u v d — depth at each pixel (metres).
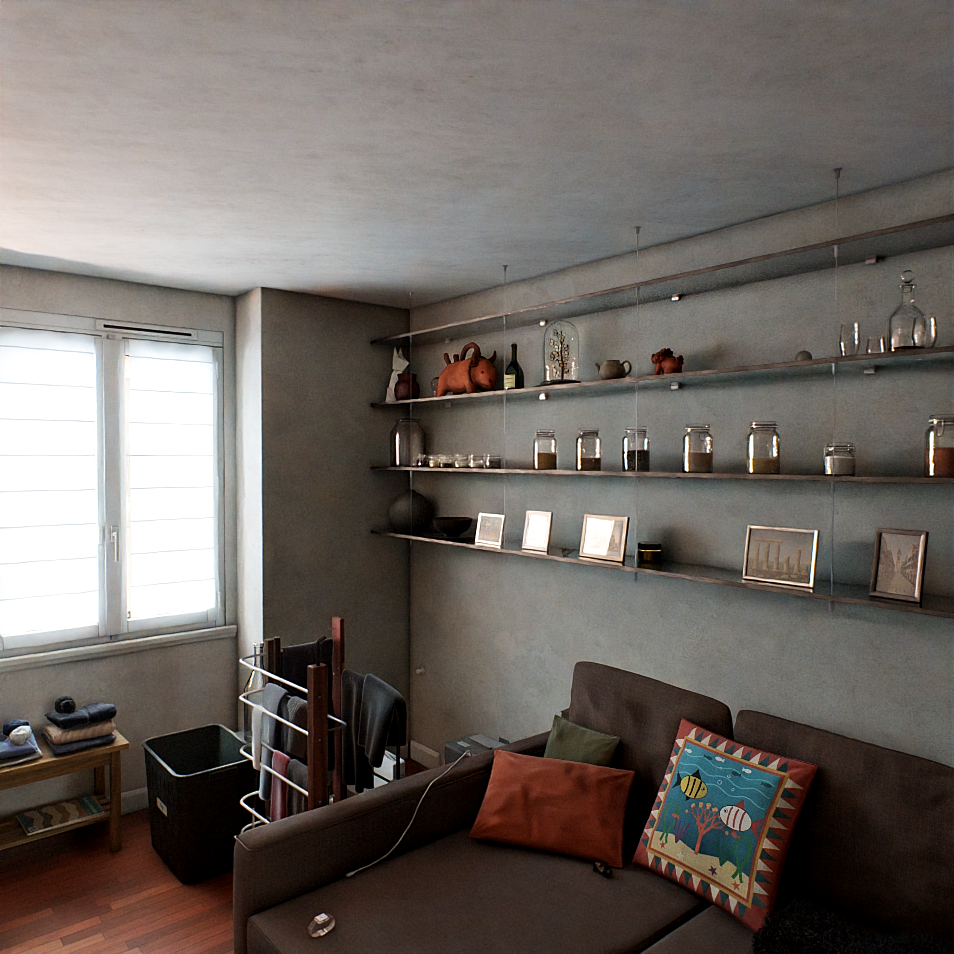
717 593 2.668
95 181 2.190
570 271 3.183
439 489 3.909
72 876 2.959
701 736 2.279
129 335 3.463
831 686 2.363
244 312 3.687
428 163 2.051
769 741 2.172
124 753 3.479
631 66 1.540
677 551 2.794
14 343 3.111
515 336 3.450
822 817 2.021
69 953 2.501
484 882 2.169
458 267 3.178
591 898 2.084
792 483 2.450
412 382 3.795
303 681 2.945
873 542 2.260
